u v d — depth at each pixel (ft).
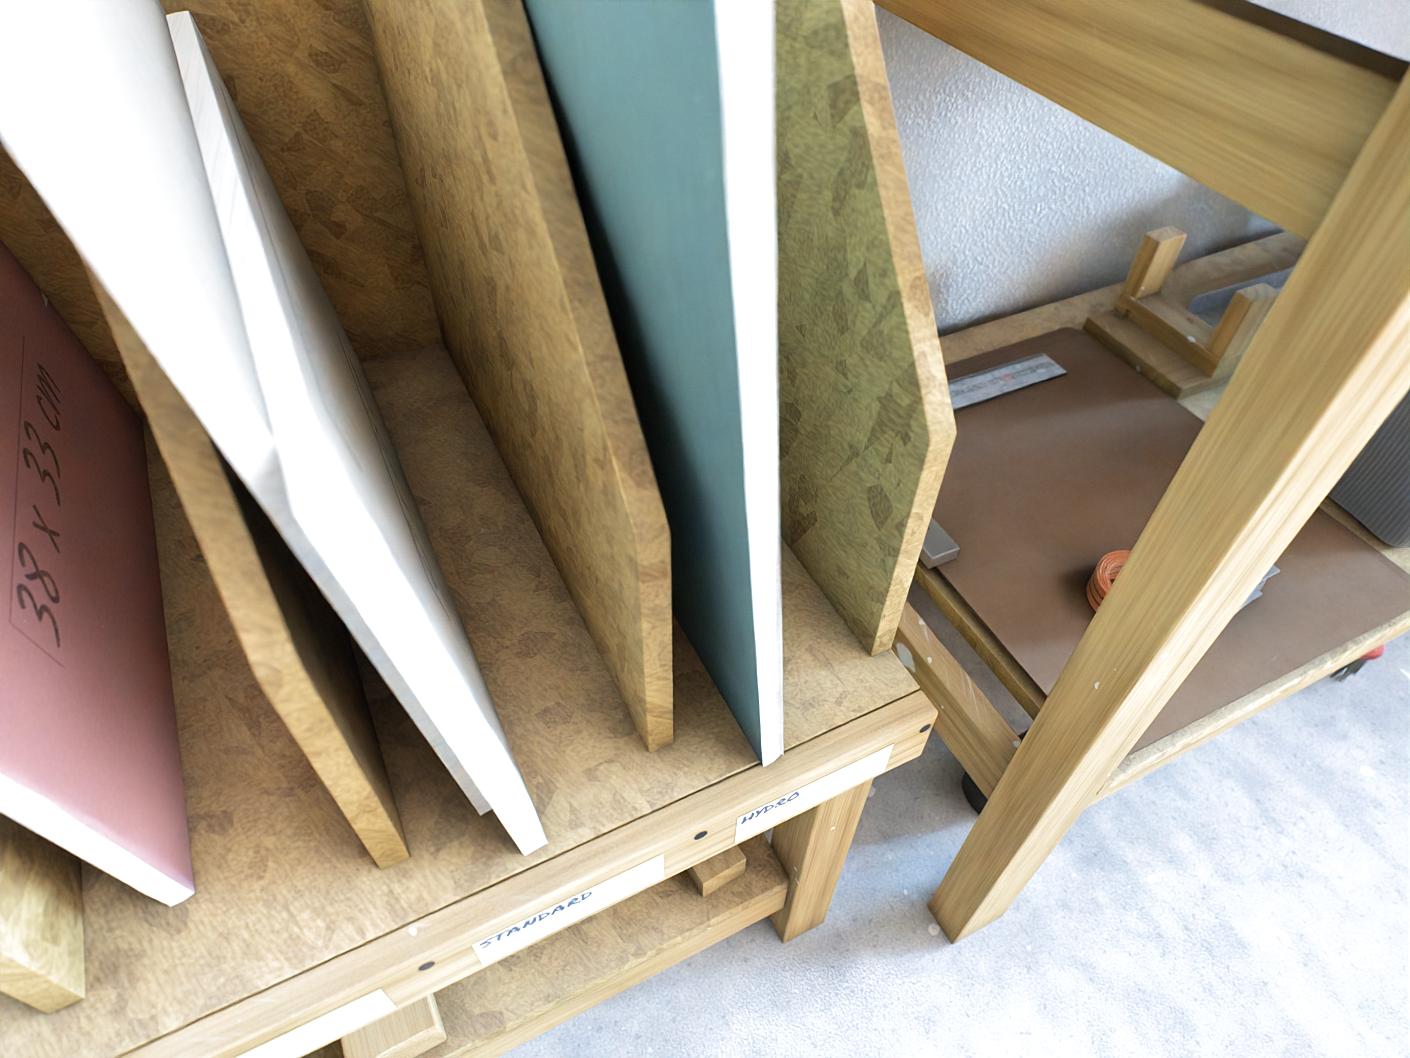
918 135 2.723
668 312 0.988
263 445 0.821
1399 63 1.023
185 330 0.718
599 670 1.667
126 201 0.653
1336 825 2.951
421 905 1.368
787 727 1.594
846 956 2.633
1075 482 2.719
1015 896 2.574
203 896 1.369
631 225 0.985
